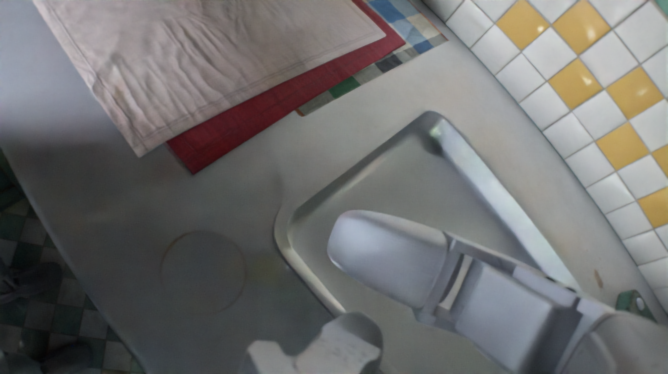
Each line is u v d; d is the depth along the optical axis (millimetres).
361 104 316
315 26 331
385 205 276
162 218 207
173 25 266
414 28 410
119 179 205
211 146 237
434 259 94
